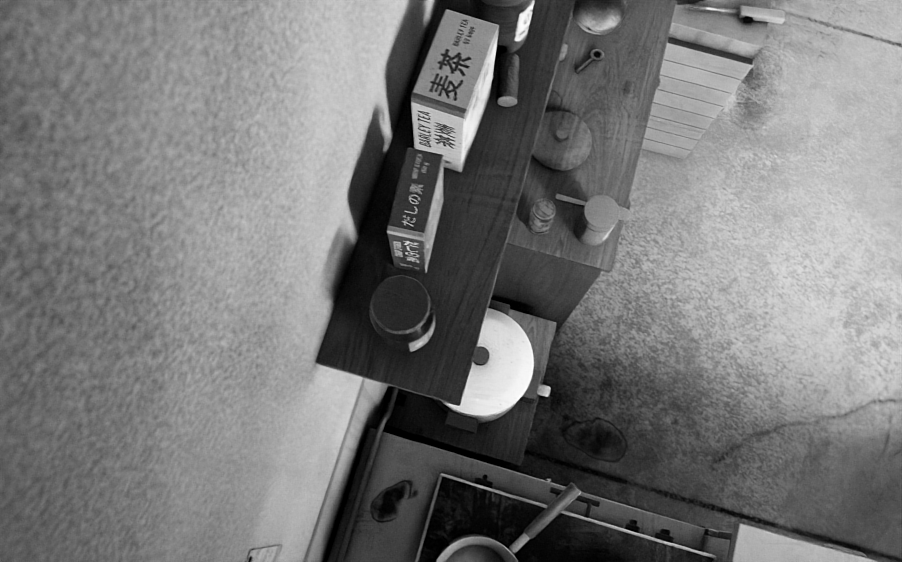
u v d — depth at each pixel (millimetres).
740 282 2473
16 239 320
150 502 557
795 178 2575
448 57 917
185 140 453
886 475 2304
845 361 2402
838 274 2482
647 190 2560
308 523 1309
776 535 1498
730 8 1993
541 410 2356
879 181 2573
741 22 1982
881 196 2558
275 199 647
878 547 2245
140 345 469
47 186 332
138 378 479
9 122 295
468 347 992
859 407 2362
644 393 2372
